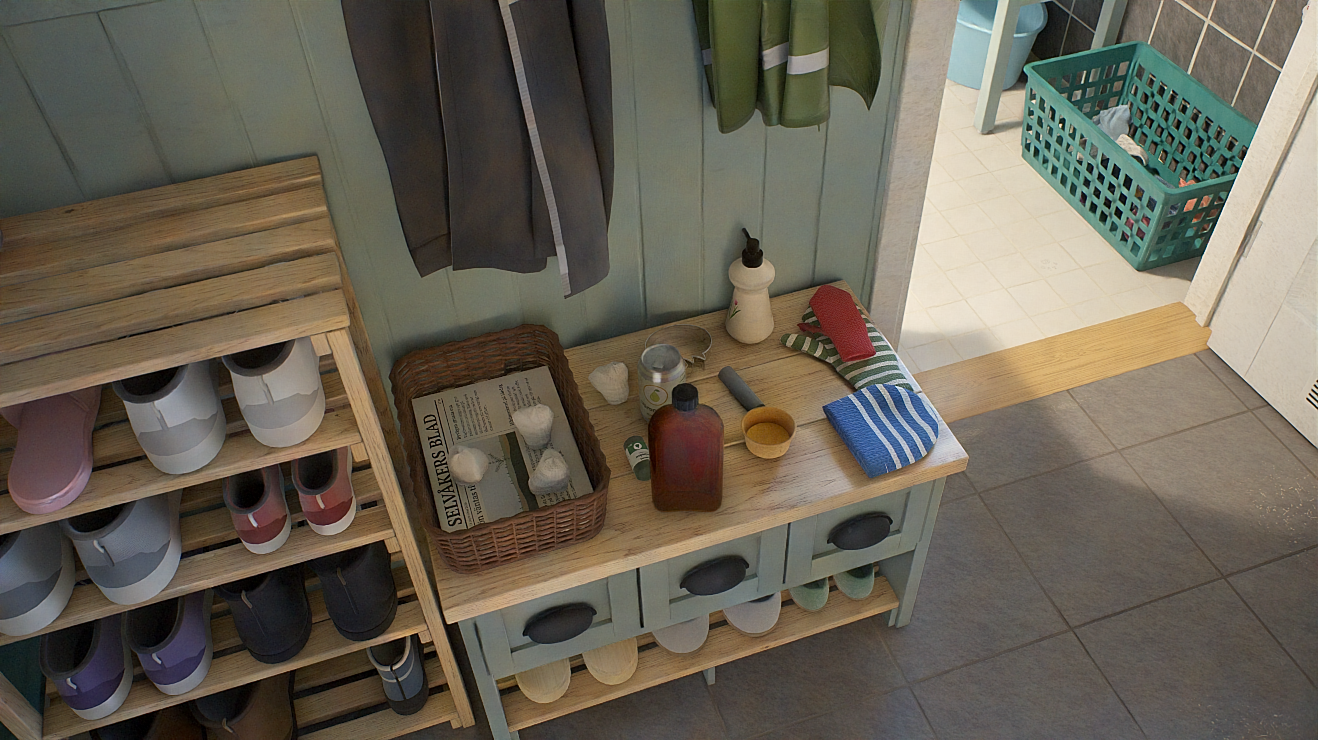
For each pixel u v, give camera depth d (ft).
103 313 3.574
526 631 4.728
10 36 3.619
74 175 4.027
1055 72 8.600
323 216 3.989
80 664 4.349
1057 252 8.141
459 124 4.085
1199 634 5.846
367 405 3.830
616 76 4.476
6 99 3.751
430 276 4.865
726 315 5.518
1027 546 6.278
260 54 3.933
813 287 5.656
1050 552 6.245
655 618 5.020
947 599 6.042
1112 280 7.901
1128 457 6.726
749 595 5.170
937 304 7.768
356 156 4.338
